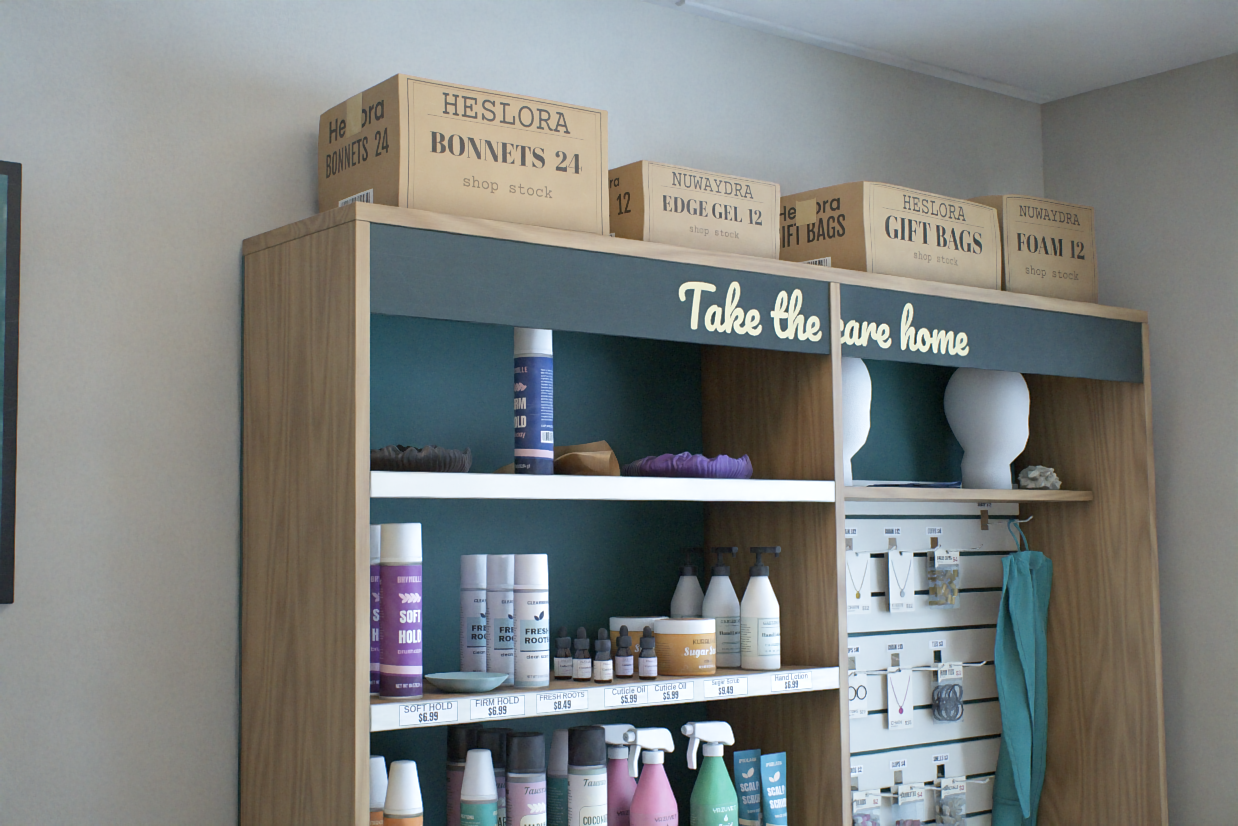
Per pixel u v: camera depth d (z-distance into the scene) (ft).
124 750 7.346
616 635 8.566
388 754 8.095
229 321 7.818
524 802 7.504
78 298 7.362
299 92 8.145
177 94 7.734
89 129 7.451
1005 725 10.624
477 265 7.368
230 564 7.732
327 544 7.044
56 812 7.136
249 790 7.520
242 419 7.739
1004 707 10.634
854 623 10.204
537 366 7.814
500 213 7.623
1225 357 10.760
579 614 8.901
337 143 7.845
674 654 8.211
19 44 7.277
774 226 8.798
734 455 9.329
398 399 8.278
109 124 7.512
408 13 8.585
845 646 8.664
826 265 9.344
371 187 7.530
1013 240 10.188
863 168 10.736
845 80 10.688
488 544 8.559
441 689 7.463
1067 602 10.975
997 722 11.006
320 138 8.007
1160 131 11.213
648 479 7.890
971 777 10.848
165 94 7.696
